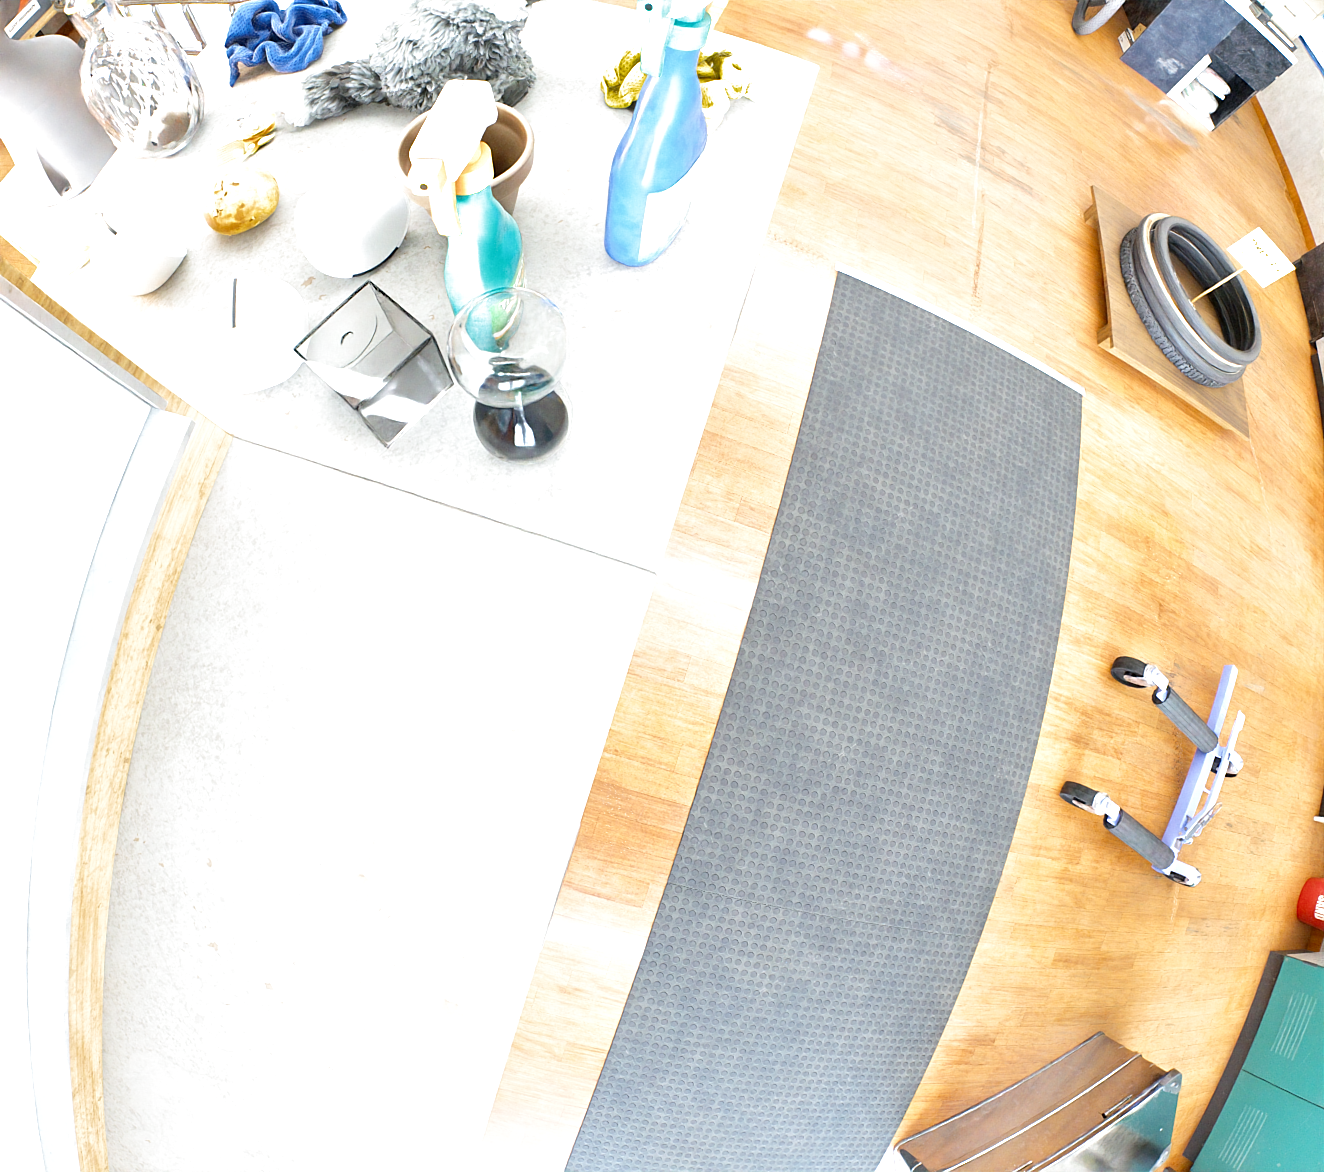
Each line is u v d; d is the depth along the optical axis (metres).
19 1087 0.212
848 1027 1.278
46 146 0.458
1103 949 1.394
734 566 1.387
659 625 1.349
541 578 0.453
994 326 1.588
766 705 1.353
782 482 1.428
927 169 1.651
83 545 0.285
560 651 0.449
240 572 0.423
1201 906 1.462
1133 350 1.553
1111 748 1.469
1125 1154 0.973
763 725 1.347
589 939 1.241
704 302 0.500
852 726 1.372
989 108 1.768
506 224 0.372
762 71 0.555
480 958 0.411
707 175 0.521
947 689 1.415
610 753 1.301
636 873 1.274
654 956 1.250
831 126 1.623
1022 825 1.404
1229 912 1.478
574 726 0.443
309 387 0.448
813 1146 1.220
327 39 0.497
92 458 0.273
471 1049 0.398
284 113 0.477
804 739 1.354
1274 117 2.247
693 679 1.343
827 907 1.312
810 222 1.547
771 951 1.282
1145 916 1.426
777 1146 1.211
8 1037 0.215
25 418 0.212
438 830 0.420
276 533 0.431
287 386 0.445
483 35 0.414
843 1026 1.276
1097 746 1.463
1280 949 1.504
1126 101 1.989
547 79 0.518
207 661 0.410
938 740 1.396
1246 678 1.589
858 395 1.483
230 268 0.450
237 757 0.405
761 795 1.326
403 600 0.438
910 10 1.822
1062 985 1.364
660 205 0.417
